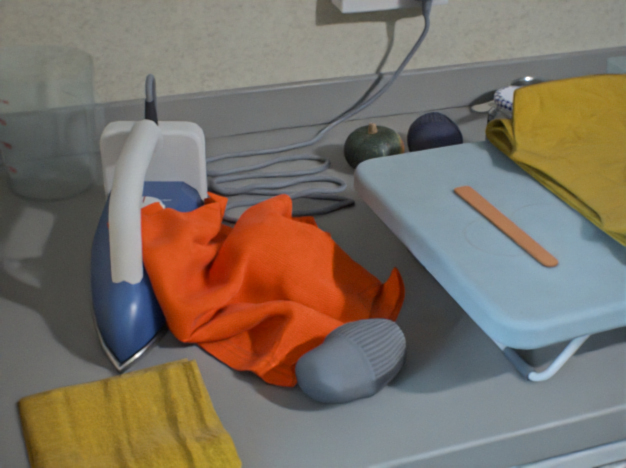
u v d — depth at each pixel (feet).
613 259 2.595
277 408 2.502
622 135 3.161
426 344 2.759
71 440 2.353
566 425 2.488
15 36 3.556
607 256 2.608
